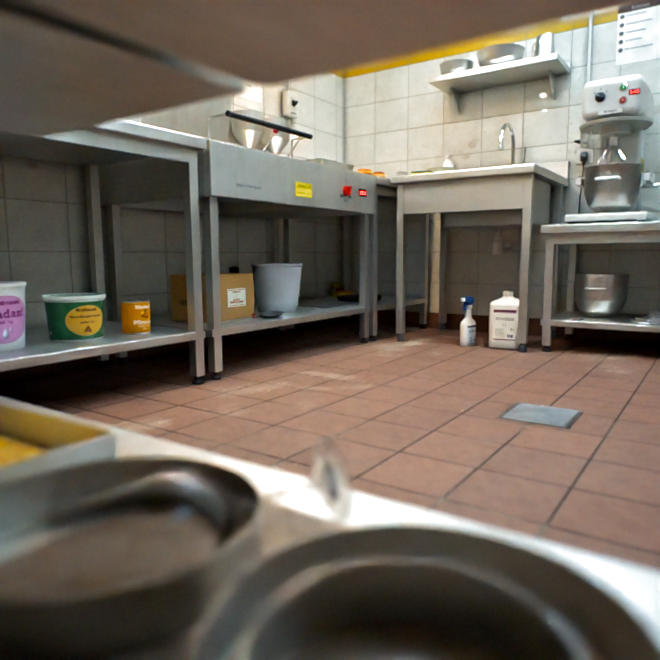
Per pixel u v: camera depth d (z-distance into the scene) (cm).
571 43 313.8
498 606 40.2
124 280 262.4
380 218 392.3
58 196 233.9
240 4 45.5
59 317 185.4
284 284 279.4
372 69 383.4
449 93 352.7
